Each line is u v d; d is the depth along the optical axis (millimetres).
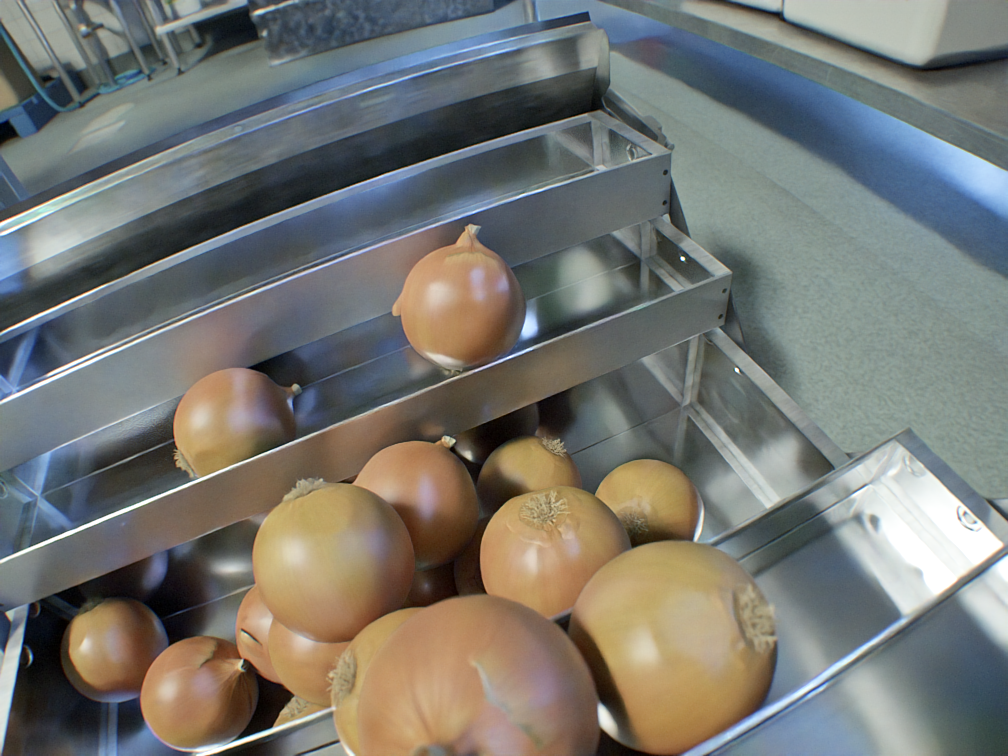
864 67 473
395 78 347
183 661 309
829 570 254
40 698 304
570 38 367
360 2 1613
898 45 450
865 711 168
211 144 328
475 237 323
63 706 319
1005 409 415
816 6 531
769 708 136
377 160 403
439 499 292
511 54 362
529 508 260
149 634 347
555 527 246
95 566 310
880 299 530
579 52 382
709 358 418
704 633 158
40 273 345
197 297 404
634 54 1179
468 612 156
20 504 357
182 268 384
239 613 338
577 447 458
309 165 379
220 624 401
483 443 410
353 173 404
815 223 636
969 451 396
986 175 666
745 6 678
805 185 698
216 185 358
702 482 424
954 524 237
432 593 333
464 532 302
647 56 1158
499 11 1717
